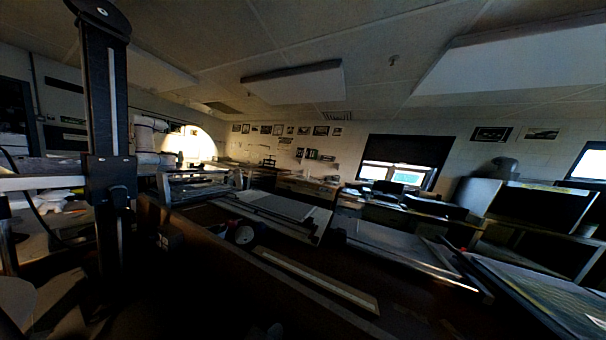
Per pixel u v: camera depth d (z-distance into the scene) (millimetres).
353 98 1582
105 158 257
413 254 563
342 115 2161
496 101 1285
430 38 772
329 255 519
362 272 457
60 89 1665
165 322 303
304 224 666
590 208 1229
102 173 258
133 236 577
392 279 444
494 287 418
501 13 618
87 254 465
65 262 428
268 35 886
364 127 2277
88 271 362
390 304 360
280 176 2345
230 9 755
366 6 658
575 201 1192
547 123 1486
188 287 401
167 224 439
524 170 1580
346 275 436
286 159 3008
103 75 236
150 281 404
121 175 280
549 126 1480
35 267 401
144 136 1382
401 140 2098
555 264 1328
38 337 198
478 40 708
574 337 294
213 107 2627
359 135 2320
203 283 386
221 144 3809
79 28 214
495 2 583
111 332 277
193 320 324
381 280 434
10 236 313
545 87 1030
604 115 1286
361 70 1102
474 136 1731
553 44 671
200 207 782
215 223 637
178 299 367
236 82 1560
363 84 1285
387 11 668
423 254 572
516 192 1547
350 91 1439
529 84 951
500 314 372
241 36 923
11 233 315
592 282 1123
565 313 371
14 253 317
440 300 391
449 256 614
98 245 299
